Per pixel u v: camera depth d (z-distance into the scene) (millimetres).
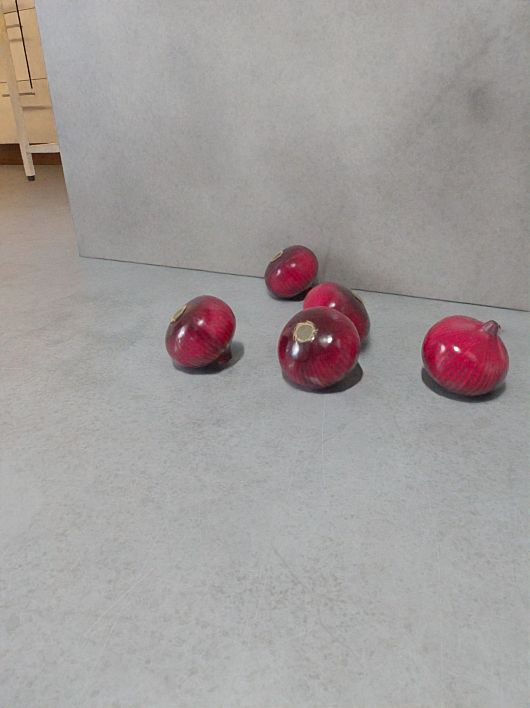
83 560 286
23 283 761
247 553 288
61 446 385
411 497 326
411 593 261
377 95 578
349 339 426
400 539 295
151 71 685
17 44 2280
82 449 381
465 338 409
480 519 307
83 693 218
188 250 786
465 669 224
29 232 1094
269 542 295
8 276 797
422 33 533
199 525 309
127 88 711
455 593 260
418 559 281
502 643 234
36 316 634
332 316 434
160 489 339
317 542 295
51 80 760
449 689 216
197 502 327
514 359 498
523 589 261
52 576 276
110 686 221
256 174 684
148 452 376
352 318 483
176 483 344
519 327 569
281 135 647
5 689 219
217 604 258
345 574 273
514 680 218
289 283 629
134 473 355
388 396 441
